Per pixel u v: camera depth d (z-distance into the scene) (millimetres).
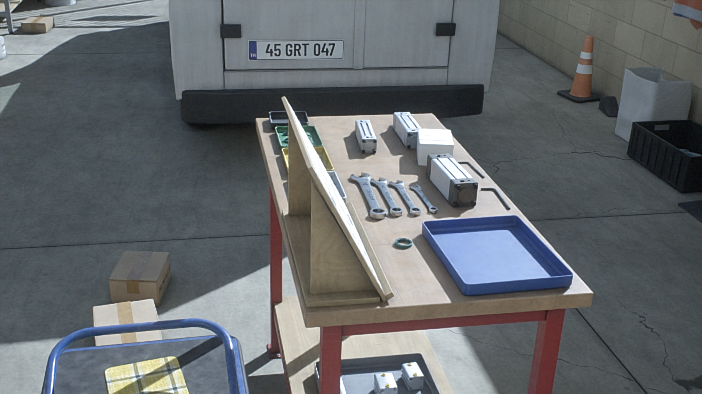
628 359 2972
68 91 5809
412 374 2398
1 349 2901
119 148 4792
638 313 3271
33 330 3018
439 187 2110
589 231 3959
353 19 4343
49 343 2945
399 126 2479
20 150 4709
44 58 6629
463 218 1897
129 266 3243
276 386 2757
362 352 2581
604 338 3095
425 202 2035
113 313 2966
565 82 6475
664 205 4281
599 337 3111
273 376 2808
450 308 1608
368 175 2177
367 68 4496
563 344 3048
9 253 3560
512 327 3145
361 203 2030
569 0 6578
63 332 3013
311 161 1513
